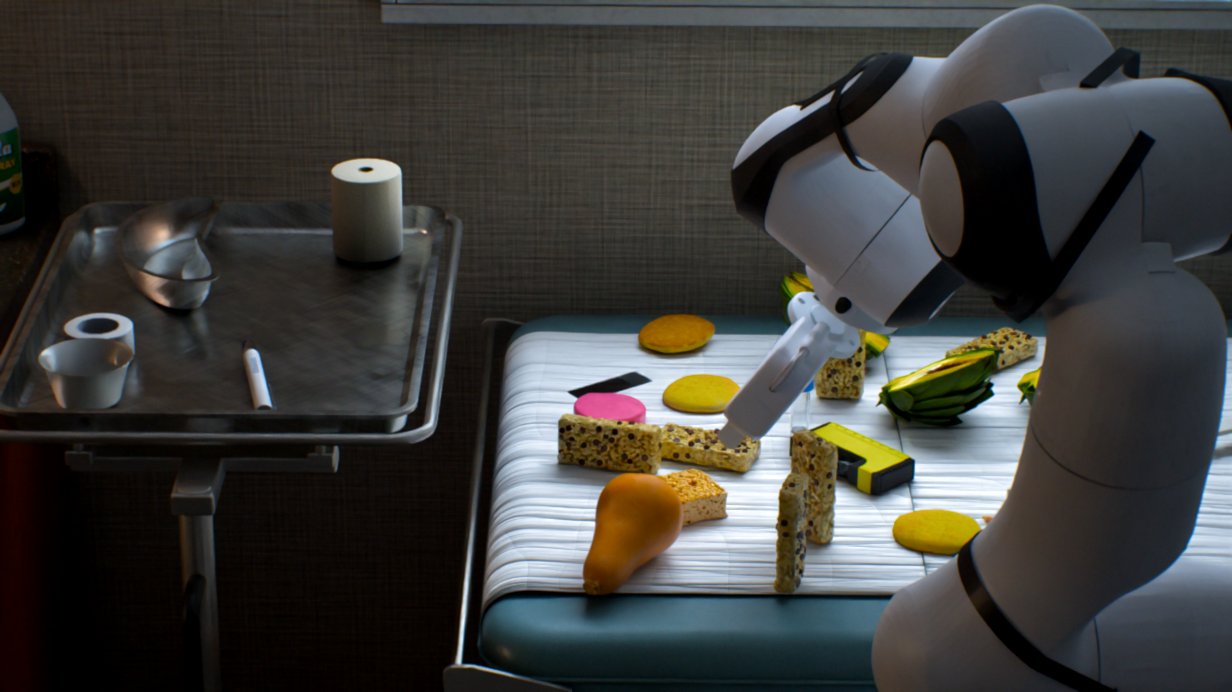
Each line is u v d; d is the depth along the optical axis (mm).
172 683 3052
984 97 1814
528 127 2806
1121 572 1793
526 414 2588
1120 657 1865
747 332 2761
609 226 2846
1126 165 1711
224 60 2782
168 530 2981
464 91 2793
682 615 2270
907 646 1865
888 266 2106
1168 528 1779
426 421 2257
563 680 2239
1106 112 1724
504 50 2776
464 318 2886
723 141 2810
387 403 2318
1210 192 1730
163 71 2787
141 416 2243
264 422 2252
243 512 2972
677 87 2789
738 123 2803
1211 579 1899
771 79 2785
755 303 2877
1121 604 1875
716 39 2770
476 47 2775
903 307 2115
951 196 1718
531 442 2535
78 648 3022
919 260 2103
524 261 2861
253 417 2243
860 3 2711
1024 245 1708
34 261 2716
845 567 2335
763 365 2226
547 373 2664
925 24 2717
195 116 2805
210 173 2828
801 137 2041
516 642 2247
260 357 2397
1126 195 1713
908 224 2106
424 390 2917
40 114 2805
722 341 2735
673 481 2423
